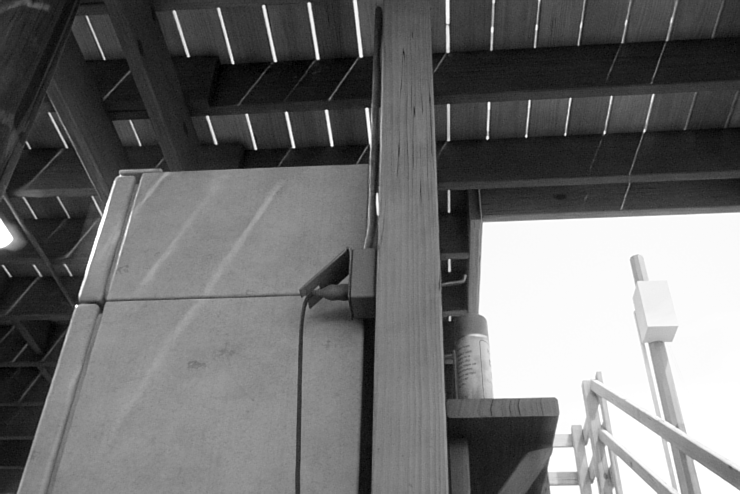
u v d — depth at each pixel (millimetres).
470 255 3211
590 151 2945
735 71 2554
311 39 2681
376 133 1798
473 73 2637
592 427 6172
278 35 2670
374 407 1316
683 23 2627
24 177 3003
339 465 1384
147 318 1610
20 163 3054
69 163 3035
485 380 1438
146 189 1842
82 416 1479
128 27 2123
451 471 1375
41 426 1472
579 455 6845
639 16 2607
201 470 1396
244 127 2992
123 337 1585
